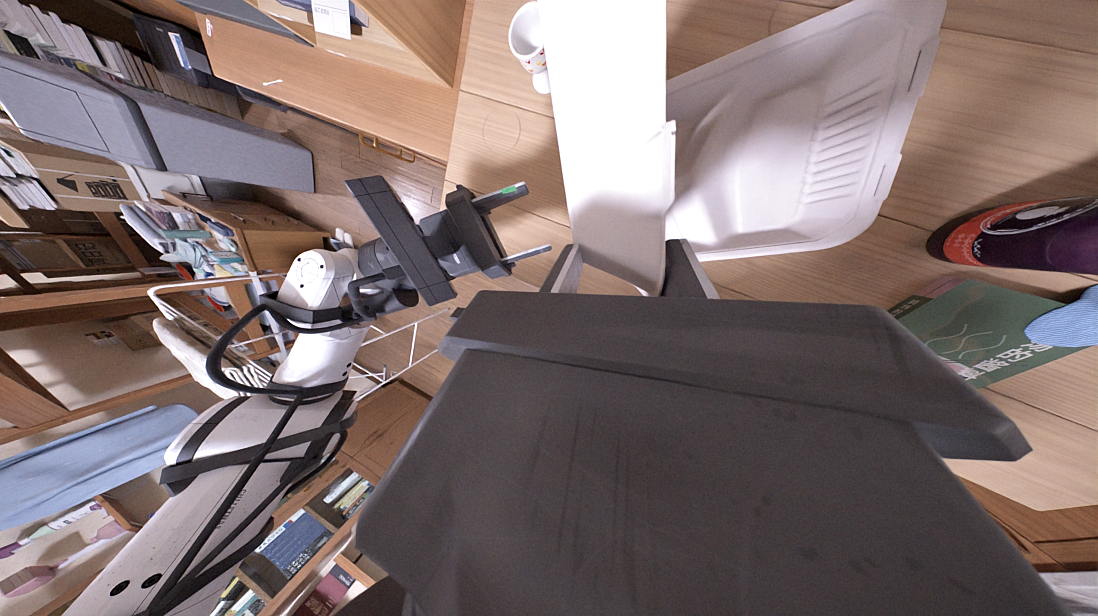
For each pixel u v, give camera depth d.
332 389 0.274
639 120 0.070
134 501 1.321
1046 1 0.167
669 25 0.236
